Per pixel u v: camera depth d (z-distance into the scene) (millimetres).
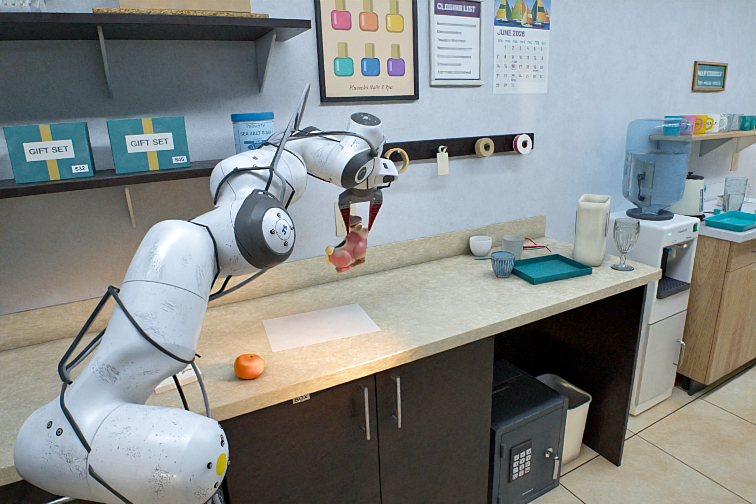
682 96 2439
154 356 545
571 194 2192
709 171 2735
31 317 1254
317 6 1427
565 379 2137
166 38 1245
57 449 490
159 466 471
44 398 1016
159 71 1282
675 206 2342
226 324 1365
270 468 1121
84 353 608
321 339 1254
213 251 653
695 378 2354
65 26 1000
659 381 2273
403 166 1664
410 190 1763
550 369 2212
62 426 501
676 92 2405
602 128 2191
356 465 1247
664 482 1848
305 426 1140
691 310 2321
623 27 2105
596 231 1688
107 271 1337
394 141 1683
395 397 1255
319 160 1018
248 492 1107
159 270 577
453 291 1546
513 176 1992
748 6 2561
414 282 1640
